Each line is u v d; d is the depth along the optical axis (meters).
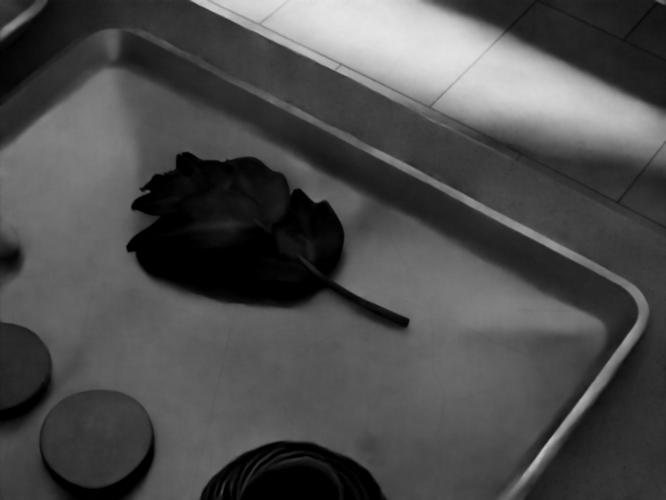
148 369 0.570
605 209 0.632
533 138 1.973
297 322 0.586
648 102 2.025
